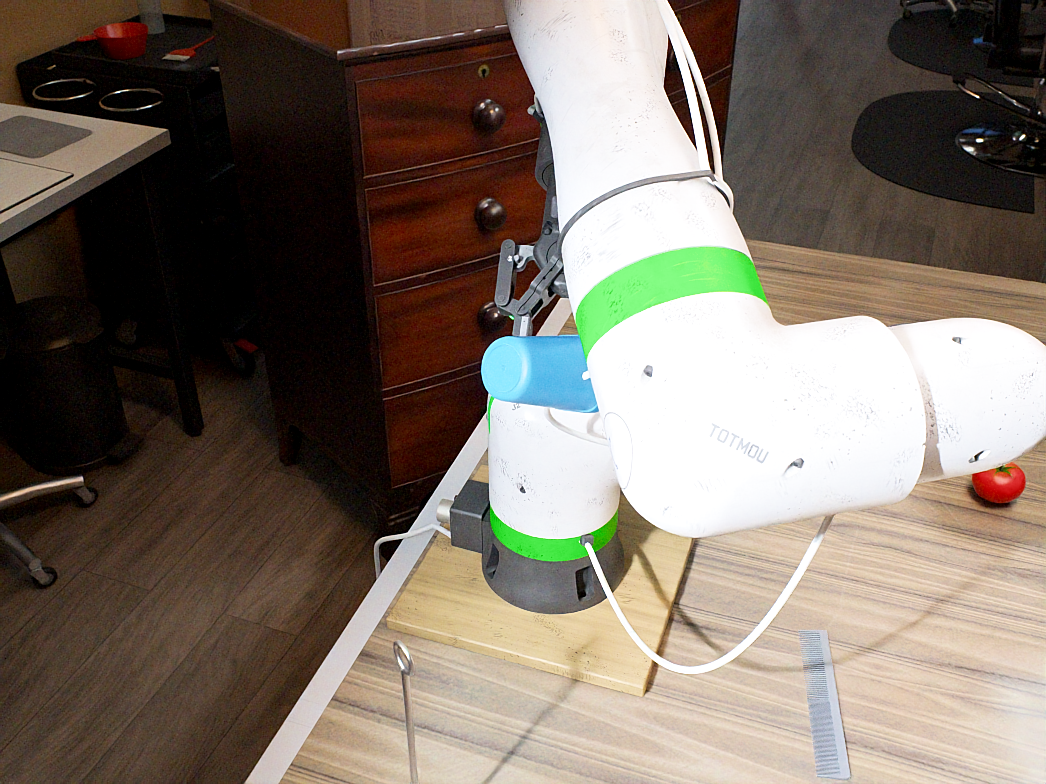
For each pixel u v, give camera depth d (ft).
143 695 6.868
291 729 3.389
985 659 3.610
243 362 9.741
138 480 8.635
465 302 6.992
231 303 9.989
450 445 7.544
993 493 4.182
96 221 9.410
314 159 6.480
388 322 6.783
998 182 13.375
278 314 7.779
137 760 6.468
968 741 3.340
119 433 8.840
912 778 3.231
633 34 2.548
